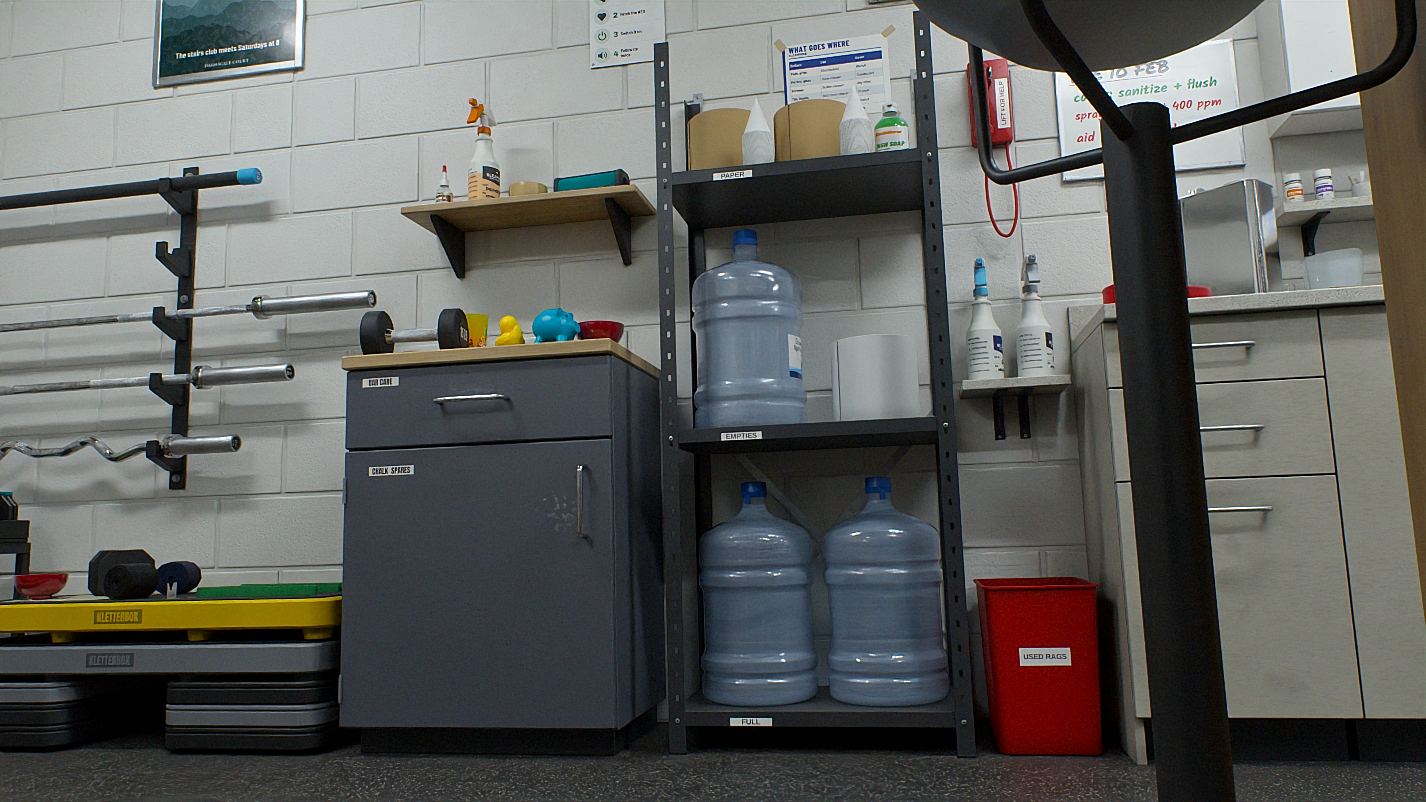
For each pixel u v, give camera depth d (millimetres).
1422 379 667
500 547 2196
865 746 2165
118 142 3065
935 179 2197
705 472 2572
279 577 2777
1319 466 1916
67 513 2929
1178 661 520
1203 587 524
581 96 2785
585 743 2164
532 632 2157
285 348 2865
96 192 2939
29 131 3135
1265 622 1899
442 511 2233
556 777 1971
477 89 2849
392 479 2266
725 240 2649
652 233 2691
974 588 2415
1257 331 1968
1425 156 647
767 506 2536
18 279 3070
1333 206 2248
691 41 2742
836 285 2577
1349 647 1866
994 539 2420
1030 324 2365
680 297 2654
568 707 2121
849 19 2663
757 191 2376
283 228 2914
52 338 3019
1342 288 1926
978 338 2382
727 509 2555
